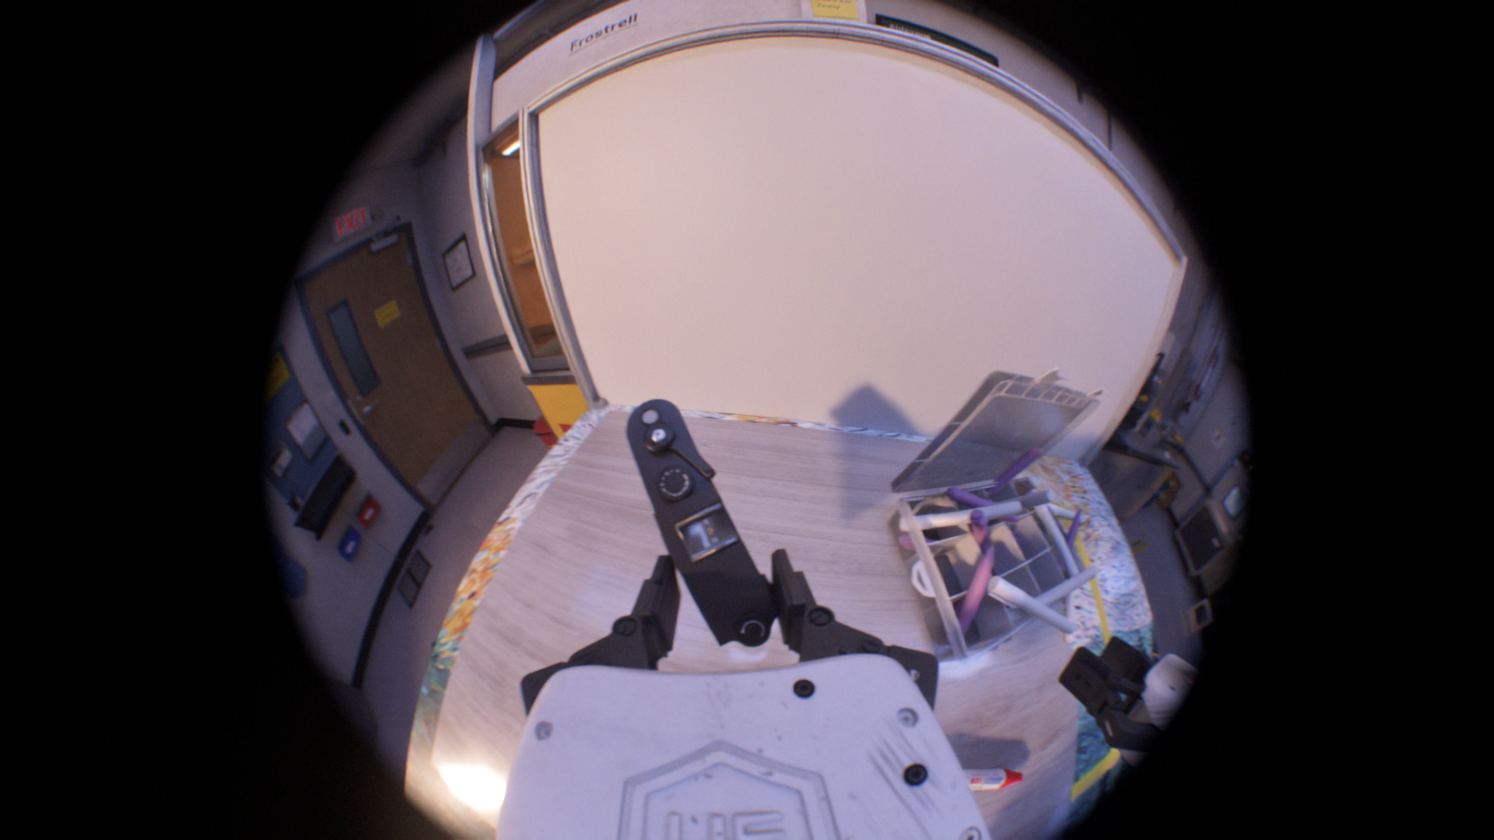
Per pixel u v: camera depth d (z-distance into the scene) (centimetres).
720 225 24.7
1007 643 15.8
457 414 134.5
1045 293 19.2
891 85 8.3
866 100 10.8
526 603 19.9
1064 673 5.7
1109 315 14.6
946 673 15.6
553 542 26.1
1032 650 14.0
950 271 23.0
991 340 27.0
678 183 21.1
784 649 19.5
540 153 14.7
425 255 61.4
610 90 9.8
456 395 131.1
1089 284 14.2
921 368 33.1
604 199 22.0
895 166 16.2
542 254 25.6
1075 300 17.2
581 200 21.7
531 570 22.9
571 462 36.3
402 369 74.4
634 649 6.5
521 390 155.4
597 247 27.0
